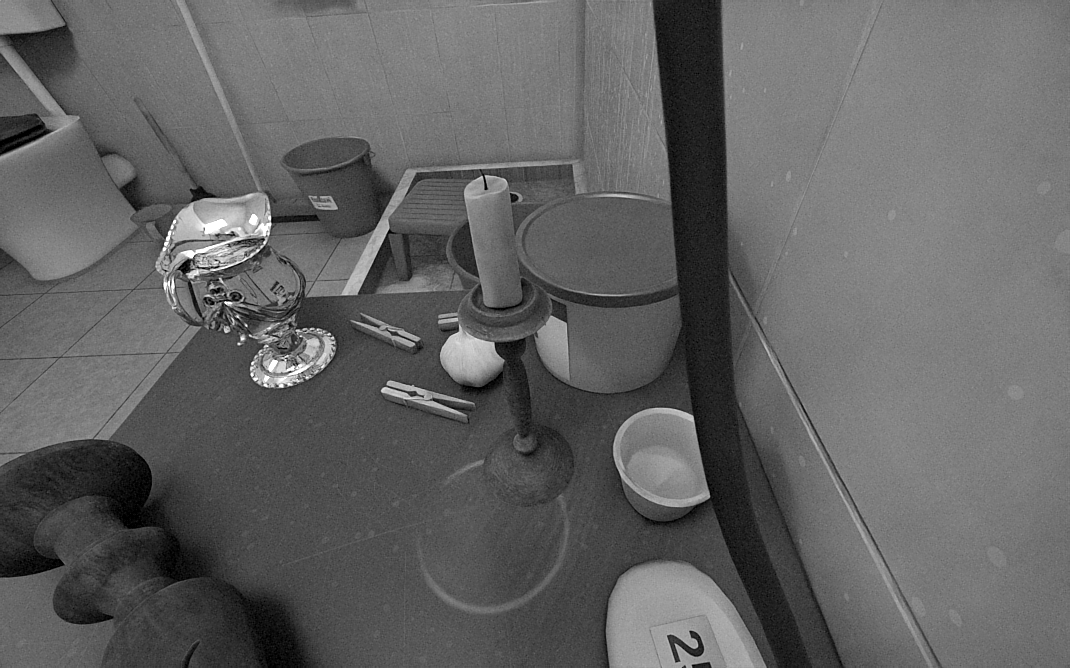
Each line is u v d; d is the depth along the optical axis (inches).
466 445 11.48
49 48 55.60
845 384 7.52
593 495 10.31
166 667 6.44
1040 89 4.36
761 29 9.95
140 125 62.33
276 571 9.47
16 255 53.61
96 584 7.56
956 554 5.51
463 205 46.96
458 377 11.94
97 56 56.25
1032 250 4.49
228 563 9.64
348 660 8.25
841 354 7.59
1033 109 4.43
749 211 10.92
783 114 9.16
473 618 8.64
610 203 12.49
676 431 10.05
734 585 8.81
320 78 58.16
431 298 16.02
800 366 8.90
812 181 8.23
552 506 10.18
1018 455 4.71
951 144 5.35
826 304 7.96
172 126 62.45
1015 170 4.63
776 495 10.12
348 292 44.94
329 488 10.81
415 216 45.78
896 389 6.38
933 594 5.88
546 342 12.06
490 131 63.12
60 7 52.60
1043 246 4.39
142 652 6.50
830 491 8.06
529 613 8.65
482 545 9.63
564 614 8.60
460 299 15.89
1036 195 4.44
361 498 10.57
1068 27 4.11
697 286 2.40
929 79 5.62
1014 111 4.61
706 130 2.00
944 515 5.66
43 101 56.74
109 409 40.58
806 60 8.27
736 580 8.87
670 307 10.38
